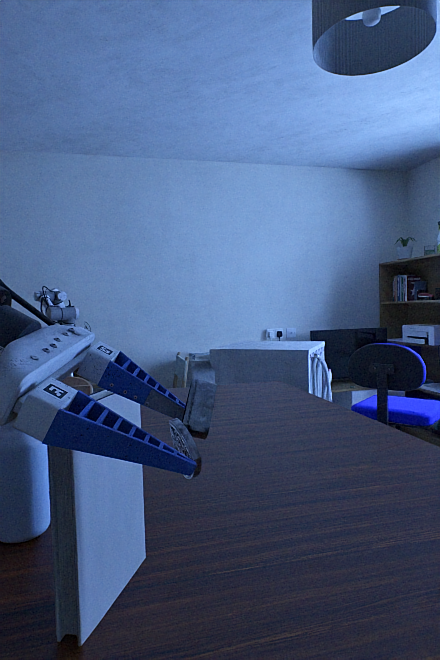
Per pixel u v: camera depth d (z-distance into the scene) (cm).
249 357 275.0
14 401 28.9
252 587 47.8
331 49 159.6
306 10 181.3
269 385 168.9
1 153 327.1
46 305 259.3
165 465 32.4
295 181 383.0
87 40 197.3
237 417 121.4
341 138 322.7
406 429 376.2
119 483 47.6
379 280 403.4
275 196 379.2
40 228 335.4
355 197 397.2
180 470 32.8
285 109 272.4
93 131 297.6
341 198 394.0
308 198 386.4
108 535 45.1
